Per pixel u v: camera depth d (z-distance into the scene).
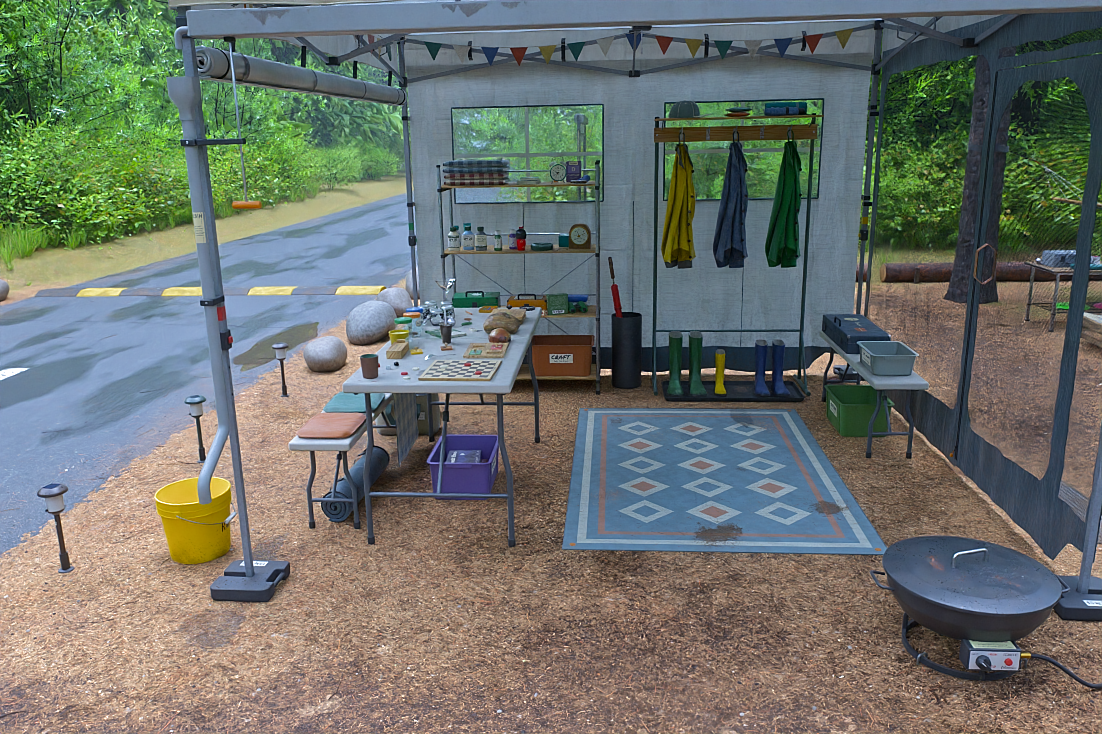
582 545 3.575
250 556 3.268
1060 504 3.270
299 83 3.716
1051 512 3.332
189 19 2.666
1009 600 2.542
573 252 5.449
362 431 3.759
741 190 5.419
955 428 4.260
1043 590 2.596
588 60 5.619
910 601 2.666
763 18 2.542
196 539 3.461
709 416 5.165
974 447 4.038
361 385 3.332
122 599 3.232
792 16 2.531
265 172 20.760
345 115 29.816
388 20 2.620
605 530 3.704
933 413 4.543
